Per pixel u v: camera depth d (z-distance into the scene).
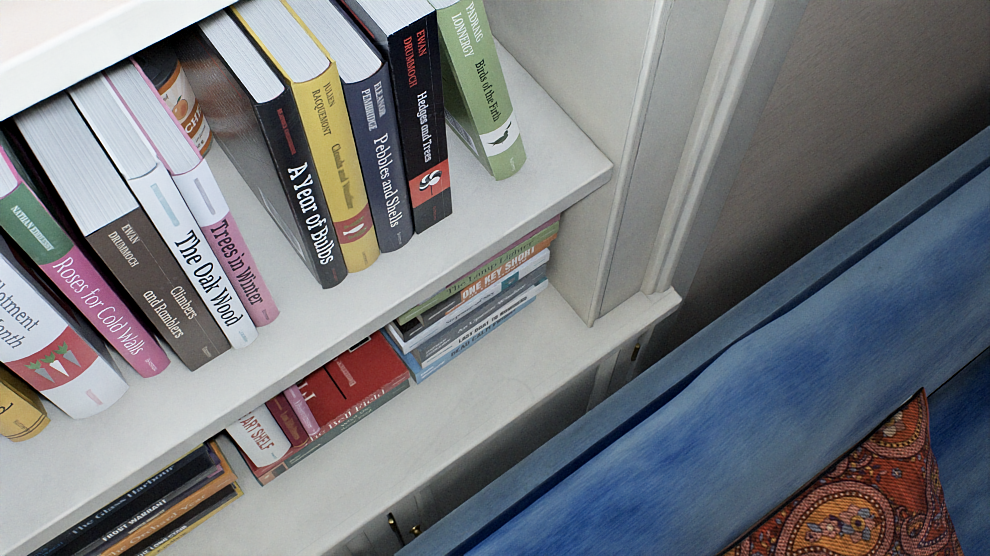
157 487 0.914
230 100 0.626
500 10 0.855
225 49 0.577
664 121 0.808
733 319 1.248
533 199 0.812
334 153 0.631
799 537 1.291
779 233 1.406
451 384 1.098
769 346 1.205
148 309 0.640
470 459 1.209
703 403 1.171
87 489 0.698
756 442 1.191
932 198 1.337
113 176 0.567
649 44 0.680
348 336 0.758
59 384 0.666
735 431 1.176
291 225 0.716
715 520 1.212
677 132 0.845
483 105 0.705
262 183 0.725
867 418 1.327
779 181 1.192
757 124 0.977
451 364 1.109
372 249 0.767
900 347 1.277
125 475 0.704
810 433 1.239
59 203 0.659
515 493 1.137
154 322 0.656
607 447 1.148
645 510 1.139
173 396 0.731
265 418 0.915
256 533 1.020
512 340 1.123
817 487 1.327
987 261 1.315
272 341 0.752
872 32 0.982
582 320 1.131
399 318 0.944
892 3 0.953
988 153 1.365
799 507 1.313
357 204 0.698
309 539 1.018
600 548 1.123
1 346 0.598
